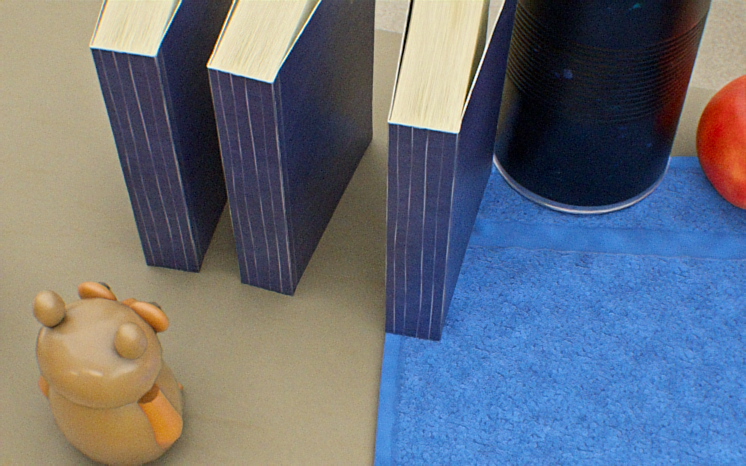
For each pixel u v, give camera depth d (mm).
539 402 698
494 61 634
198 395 704
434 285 669
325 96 668
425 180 597
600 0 632
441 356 711
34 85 809
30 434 692
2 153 783
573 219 756
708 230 752
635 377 705
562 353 712
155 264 742
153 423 643
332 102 684
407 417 693
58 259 746
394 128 570
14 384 707
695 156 783
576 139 708
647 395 700
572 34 654
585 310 726
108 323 611
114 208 764
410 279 668
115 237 754
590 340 716
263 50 593
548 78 684
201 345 719
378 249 750
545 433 689
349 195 769
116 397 612
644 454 683
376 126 794
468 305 727
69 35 829
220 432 693
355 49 690
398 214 623
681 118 797
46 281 739
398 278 670
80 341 606
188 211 694
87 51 822
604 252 745
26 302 732
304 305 732
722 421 693
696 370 708
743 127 717
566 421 692
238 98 600
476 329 720
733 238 750
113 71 605
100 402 613
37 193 769
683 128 794
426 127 566
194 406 701
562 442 686
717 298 730
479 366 708
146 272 742
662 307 727
